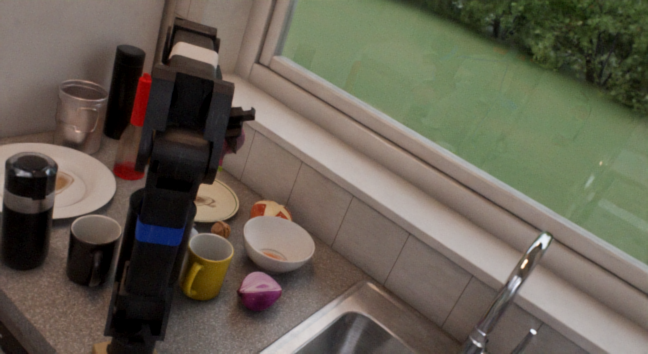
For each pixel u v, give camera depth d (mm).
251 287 959
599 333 973
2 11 1025
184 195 597
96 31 1207
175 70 560
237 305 970
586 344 947
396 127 1271
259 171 1301
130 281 687
